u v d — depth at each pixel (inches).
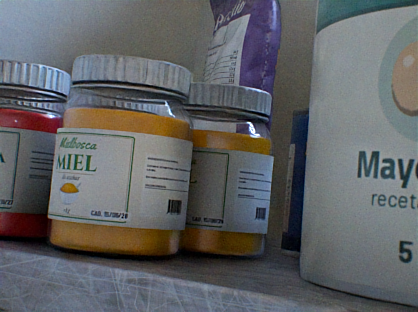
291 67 37.66
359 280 14.59
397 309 13.27
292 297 13.45
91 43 35.00
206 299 14.22
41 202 20.42
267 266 19.56
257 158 20.91
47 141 20.50
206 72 33.14
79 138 17.82
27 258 17.13
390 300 14.05
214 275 15.96
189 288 14.47
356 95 15.10
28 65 20.44
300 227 23.44
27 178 20.13
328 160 15.76
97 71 18.08
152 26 38.32
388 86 14.47
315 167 16.37
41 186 20.40
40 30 32.61
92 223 17.48
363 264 14.54
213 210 20.37
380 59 14.68
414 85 14.09
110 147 17.56
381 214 14.32
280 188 37.29
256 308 13.58
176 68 18.49
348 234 14.93
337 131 15.54
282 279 16.52
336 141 15.54
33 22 32.29
